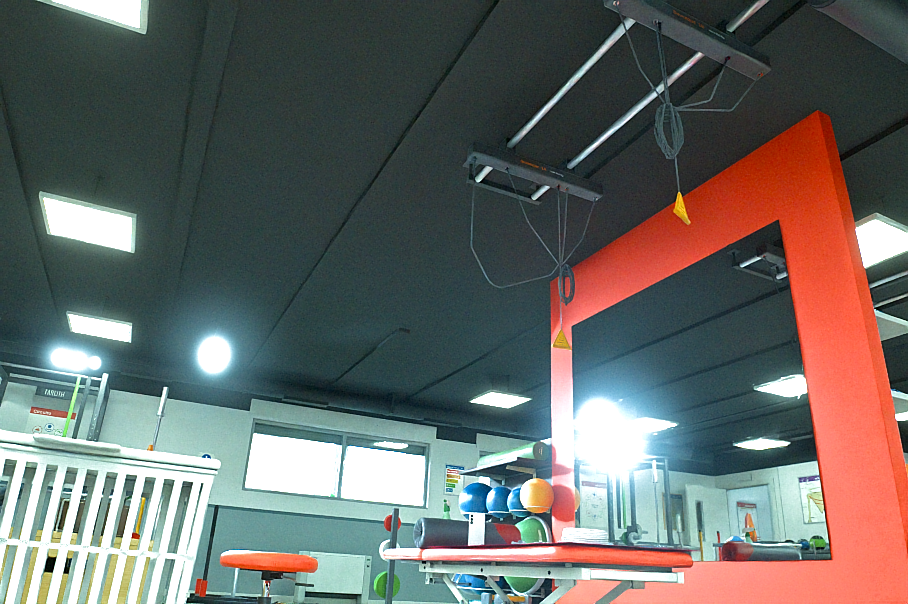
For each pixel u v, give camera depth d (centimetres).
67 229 444.0
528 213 447.9
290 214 465.7
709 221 390.7
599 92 332.7
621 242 468.1
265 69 329.2
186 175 417.1
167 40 312.5
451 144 380.5
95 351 761.5
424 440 949.7
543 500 462.5
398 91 340.3
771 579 300.0
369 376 843.3
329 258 519.8
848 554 269.1
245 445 838.2
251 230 491.0
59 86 346.4
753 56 273.5
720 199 386.0
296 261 537.1
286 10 292.7
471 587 497.2
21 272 587.7
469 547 286.3
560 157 386.5
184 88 345.0
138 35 309.9
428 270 540.2
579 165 392.9
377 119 362.5
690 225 405.4
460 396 913.1
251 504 816.8
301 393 852.9
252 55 320.2
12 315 700.3
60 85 345.6
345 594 810.4
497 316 627.0
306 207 455.6
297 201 448.6
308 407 889.7
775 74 312.4
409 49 312.1
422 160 396.8
